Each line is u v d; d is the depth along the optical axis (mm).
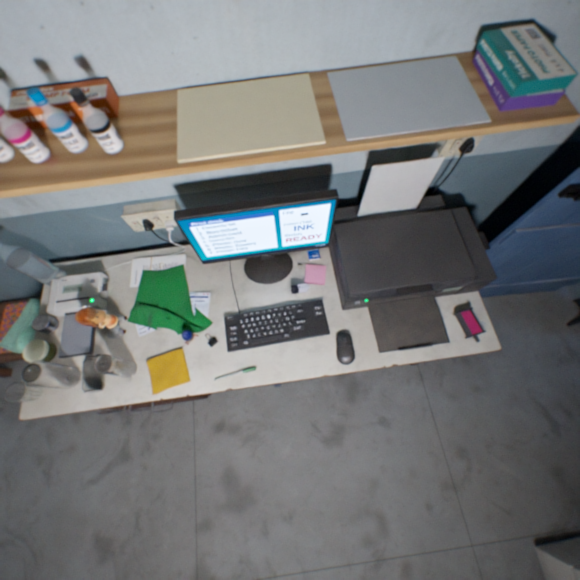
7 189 578
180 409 1675
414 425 1608
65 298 1052
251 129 610
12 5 503
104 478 1561
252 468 1557
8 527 1493
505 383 1673
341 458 1561
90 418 1672
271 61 649
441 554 1403
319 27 603
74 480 1562
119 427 1650
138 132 625
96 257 1263
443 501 1479
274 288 1110
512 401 1638
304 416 1642
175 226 1070
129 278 1144
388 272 937
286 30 600
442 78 652
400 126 604
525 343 1751
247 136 603
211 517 1483
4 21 522
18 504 1529
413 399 1657
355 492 1503
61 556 1444
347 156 934
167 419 1658
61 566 1429
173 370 1004
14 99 608
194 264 1158
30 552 1452
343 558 1408
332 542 1432
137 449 1606
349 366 997
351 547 1422
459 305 1063
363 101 634
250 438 1610
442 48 675
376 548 1418
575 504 1458
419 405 1645
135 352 1037
